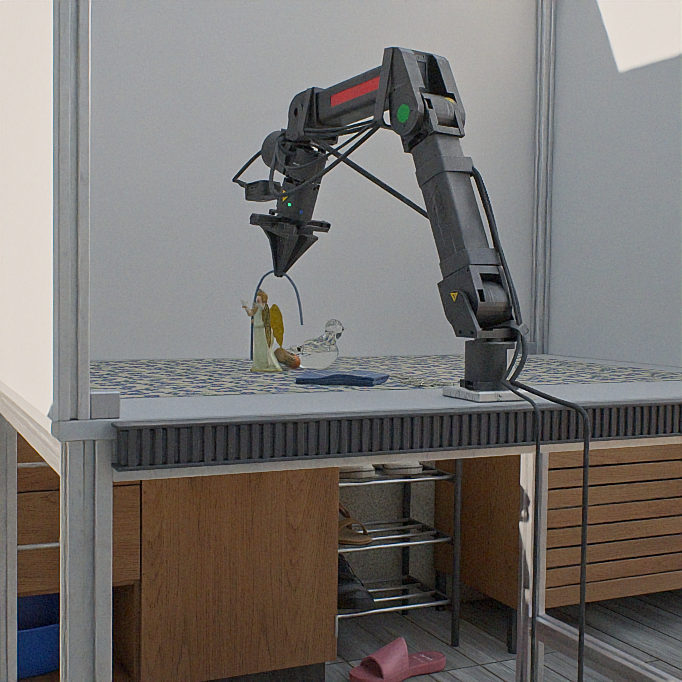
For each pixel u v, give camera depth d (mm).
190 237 1851
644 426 1213
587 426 1139
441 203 1235
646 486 2657
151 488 2031
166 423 959
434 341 2088
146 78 1801
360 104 1360
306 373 1382
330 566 2213
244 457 991
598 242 2024
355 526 2739
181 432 962
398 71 1270
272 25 1899
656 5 1867
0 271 1343
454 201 1225
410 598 2888
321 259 1967
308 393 1240
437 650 2559
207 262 1867
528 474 2159
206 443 974
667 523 2695
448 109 1272
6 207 1272
